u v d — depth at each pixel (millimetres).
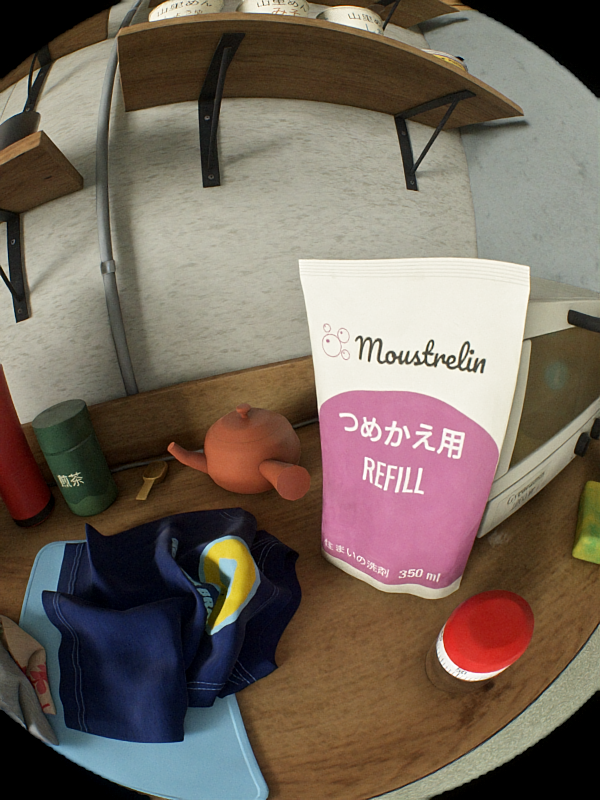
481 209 516
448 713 108
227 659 160
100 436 408
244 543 237
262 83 299
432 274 151
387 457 191
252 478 328
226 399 457
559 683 368
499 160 412
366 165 446
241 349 488
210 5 126
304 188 432
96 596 212
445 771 240
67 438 294
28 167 175
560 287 275
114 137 306
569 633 120
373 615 206
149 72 204
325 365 204
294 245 460
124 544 284
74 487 309
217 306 455
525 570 202
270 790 64
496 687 112
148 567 258
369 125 417
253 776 78
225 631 174
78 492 313
